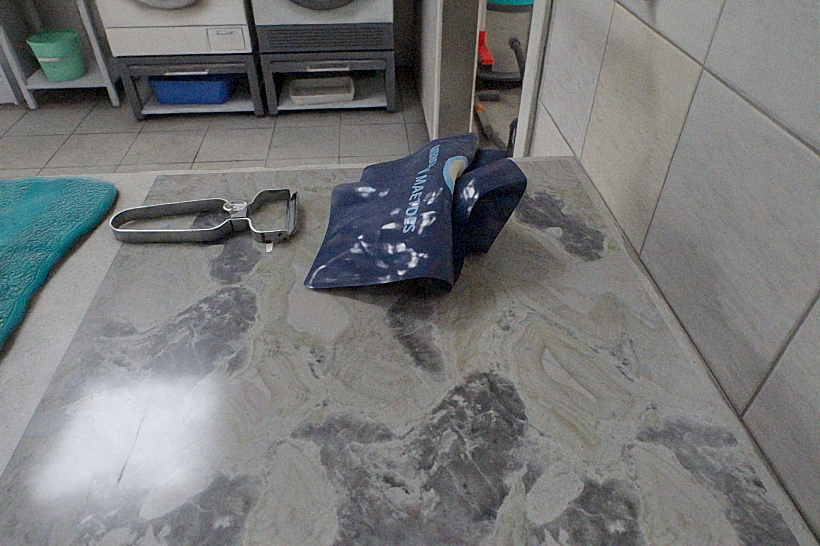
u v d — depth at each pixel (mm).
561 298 420
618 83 616
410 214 418
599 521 290
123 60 2469
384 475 309
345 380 360
